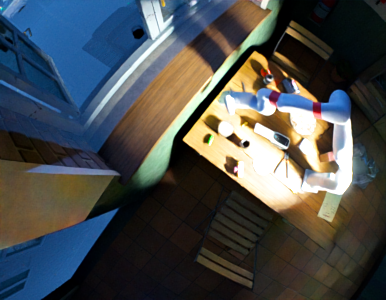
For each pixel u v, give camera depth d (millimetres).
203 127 1111
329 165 1056
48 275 1333
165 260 1743
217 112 1118
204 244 1750
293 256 1688
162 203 1810
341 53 1651
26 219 328
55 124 611
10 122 339
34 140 402
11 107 375
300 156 1071
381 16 793
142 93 826
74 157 555
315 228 1014
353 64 1617
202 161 1840
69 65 2040
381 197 1684
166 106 815
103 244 1778
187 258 1739
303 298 1600
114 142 807
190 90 819
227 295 1668
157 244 1765
